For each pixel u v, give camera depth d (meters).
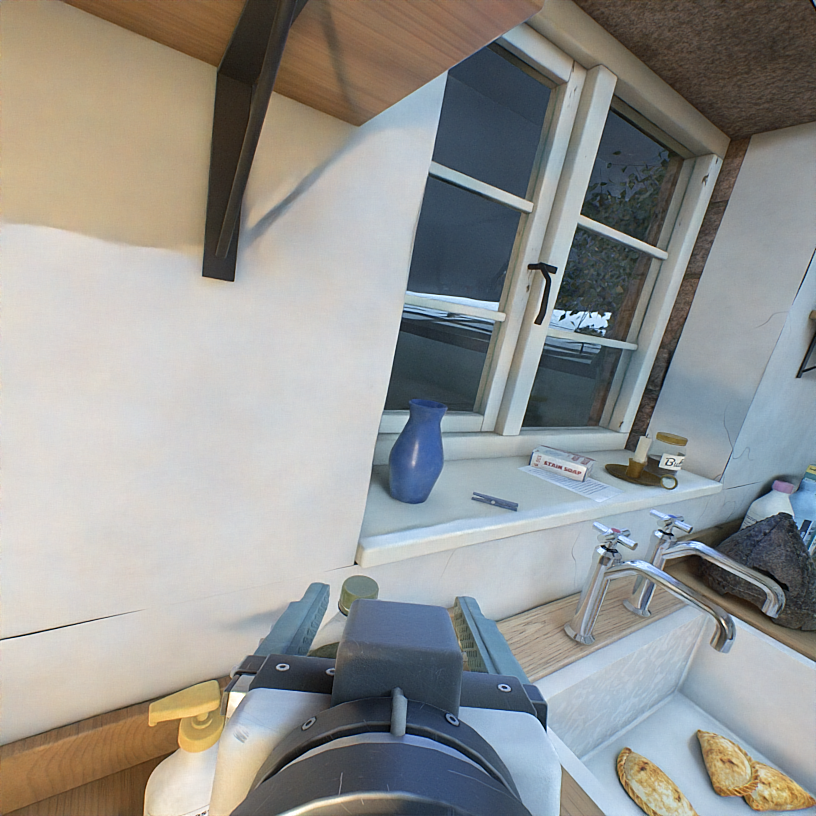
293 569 0.469
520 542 0.692
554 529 0.730
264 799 0.073
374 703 0.096
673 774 0.730
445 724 0.093
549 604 0.785
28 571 0.337
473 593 0.665
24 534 0.328
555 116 0.804
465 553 0.625
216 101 0.301
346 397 0.438
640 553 0.946
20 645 0.348
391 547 0.522
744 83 0.842
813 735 0.734
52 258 0.288
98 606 0.373
